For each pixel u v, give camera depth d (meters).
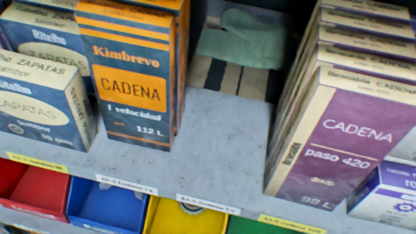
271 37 0.531
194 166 0.437
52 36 0.403
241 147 0.460
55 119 0.389
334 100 0.271
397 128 0.278
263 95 0.518
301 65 0.344
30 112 0.390
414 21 0.372
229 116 0.490
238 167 0.441
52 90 0.345
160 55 0.314
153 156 0.442
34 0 0.423
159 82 0.343
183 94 0.444
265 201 0.416
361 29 0.308
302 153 0.336
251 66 0.540
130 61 0.328
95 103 0.486
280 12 0.648
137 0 0.307
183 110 0.478
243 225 0.740
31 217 0.720
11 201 0.684
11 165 0.717
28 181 0.763
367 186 0.374
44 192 0.751
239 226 0.738
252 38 0.545
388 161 0.371
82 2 0.300
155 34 0.295
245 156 0.452
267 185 0.402
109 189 0.766
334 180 0.359
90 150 0.440
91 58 0.336
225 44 0.556
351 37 0.299
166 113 0.381
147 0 0.308
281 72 0.550
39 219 0.719
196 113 0.489
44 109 0.377
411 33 0.309
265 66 0.534
